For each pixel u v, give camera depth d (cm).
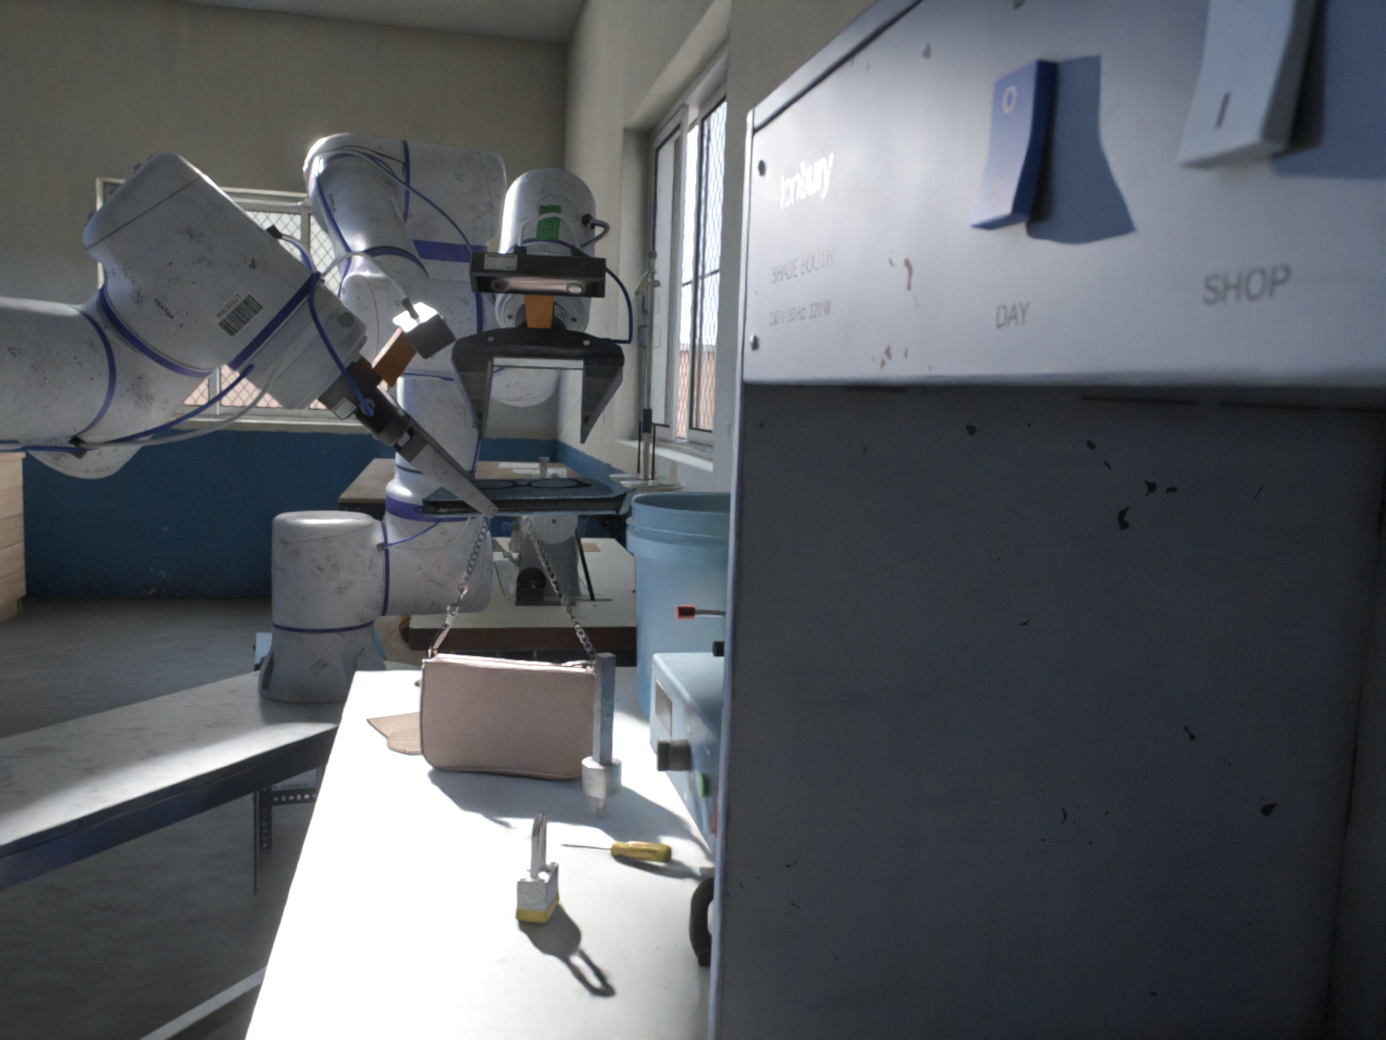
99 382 80.4
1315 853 69.3
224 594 598.1
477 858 100.2
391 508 179.2
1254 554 65.7
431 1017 74.7
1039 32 29.1
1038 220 29.0
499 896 92.9
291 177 581.2
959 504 61.0
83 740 151.6
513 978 80.1
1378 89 18.5
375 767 122.8
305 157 581.5
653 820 110.7
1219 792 67.1
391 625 452.7
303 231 598.4
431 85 591.2
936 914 63.7
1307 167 20.0
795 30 209.2
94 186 561.1
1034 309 29.2
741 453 58.1
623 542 396.5
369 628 180.4
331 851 100.4
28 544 573.7
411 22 577.9
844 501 59.5
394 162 162.4
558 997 77.8
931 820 63.0
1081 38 27.2
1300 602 66.8
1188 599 65.0
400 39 585.1
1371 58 18.7
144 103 561.8
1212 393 33.8
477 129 599.0
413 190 154.5
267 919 244.2
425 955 82.8
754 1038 62.1
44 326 76.5
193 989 215.2
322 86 579.3
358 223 135.1
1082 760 64.7
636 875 98.0
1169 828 66.6
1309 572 66.7
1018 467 61.6
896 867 62.8
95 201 562.0
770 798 60.6
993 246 31.4
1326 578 67.0
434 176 164.5
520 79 600.9
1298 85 19.9
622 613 213.5
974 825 63.6
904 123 37.6
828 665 60.4
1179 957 67.9
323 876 95.3
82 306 83.0
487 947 84.4
